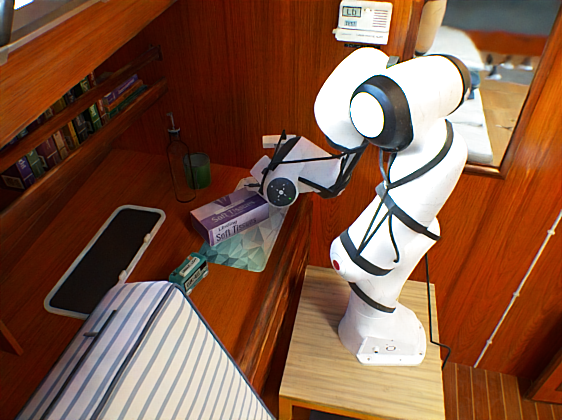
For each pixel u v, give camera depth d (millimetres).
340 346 1072
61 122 922
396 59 696
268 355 1099
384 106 599
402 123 610
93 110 1066
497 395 1703
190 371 507
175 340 495
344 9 1006
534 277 1411
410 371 1017
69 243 1174
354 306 988
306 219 1323
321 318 1137
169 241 1178
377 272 824
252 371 932
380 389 983
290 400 987
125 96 1210
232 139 1390
